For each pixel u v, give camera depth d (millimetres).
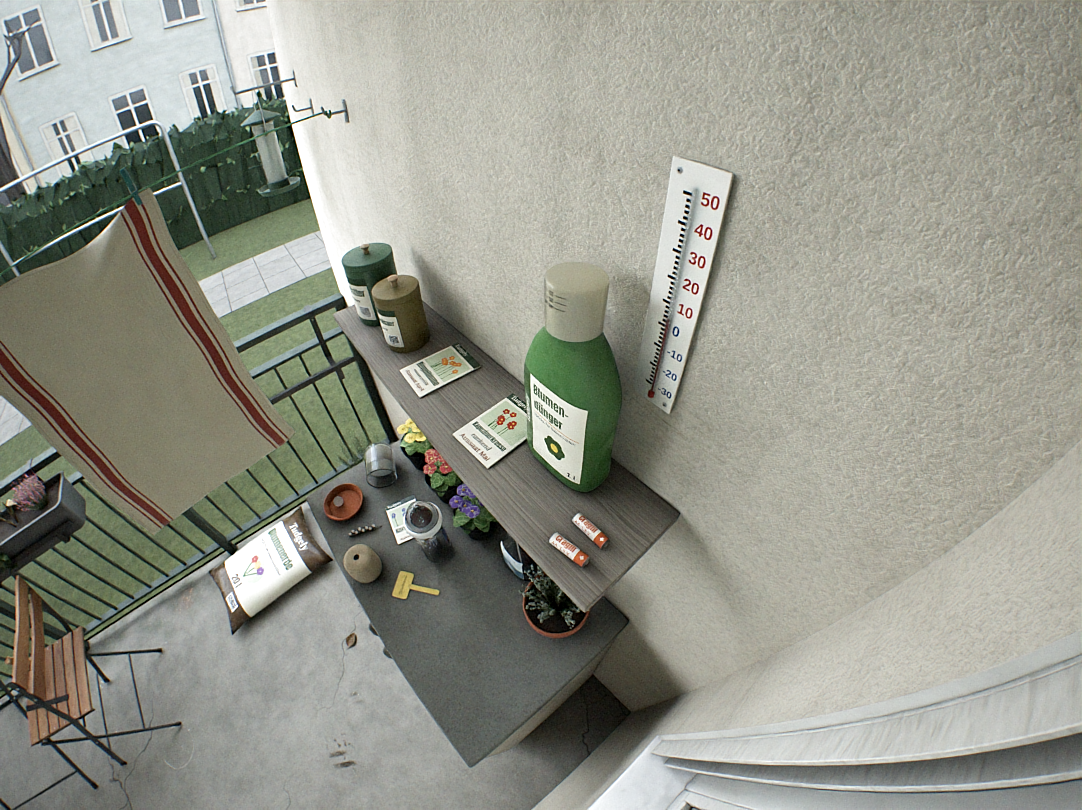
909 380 222
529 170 402
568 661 739
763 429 338
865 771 193
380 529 932
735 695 478
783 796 332
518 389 636
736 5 187
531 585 753
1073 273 123
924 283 191
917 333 206
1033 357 154
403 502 986
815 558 351
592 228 379
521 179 418
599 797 586
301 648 1415
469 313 676
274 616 1494
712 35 209
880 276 211
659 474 487
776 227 249
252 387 858
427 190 587
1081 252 117
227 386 809
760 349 305
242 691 1240
